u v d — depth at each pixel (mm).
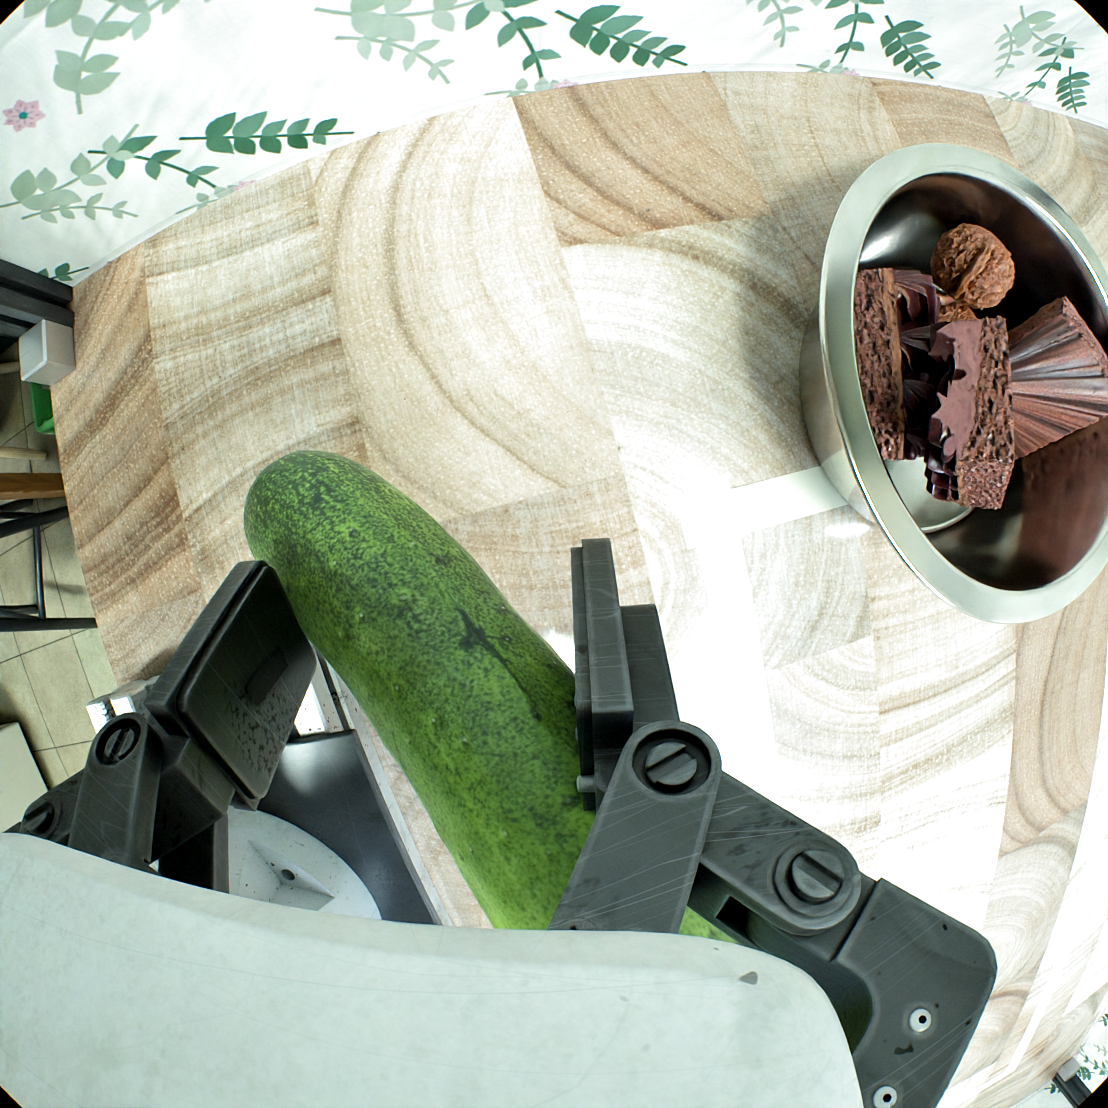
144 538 245
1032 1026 316
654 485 243
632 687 75
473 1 146
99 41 92
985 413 142
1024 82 183
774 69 212
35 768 1071
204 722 72
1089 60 136
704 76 216
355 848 216
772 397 238
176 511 243
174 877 65
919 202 168
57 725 1108
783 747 259
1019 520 212
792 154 221
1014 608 167
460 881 268
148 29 100
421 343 235
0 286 171
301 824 214
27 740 1117
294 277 230
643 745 62
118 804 54
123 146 150
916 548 164
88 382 234
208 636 79
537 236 229
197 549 246
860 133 218
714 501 244
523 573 248
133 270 226
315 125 197
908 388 182
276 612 99
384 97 194
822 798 263
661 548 246
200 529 244
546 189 226
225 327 232
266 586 96
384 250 229
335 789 212
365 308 232
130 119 138
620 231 228
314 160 221
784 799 263
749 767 260
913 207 172
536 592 249
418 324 234
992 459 140
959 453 148
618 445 241
